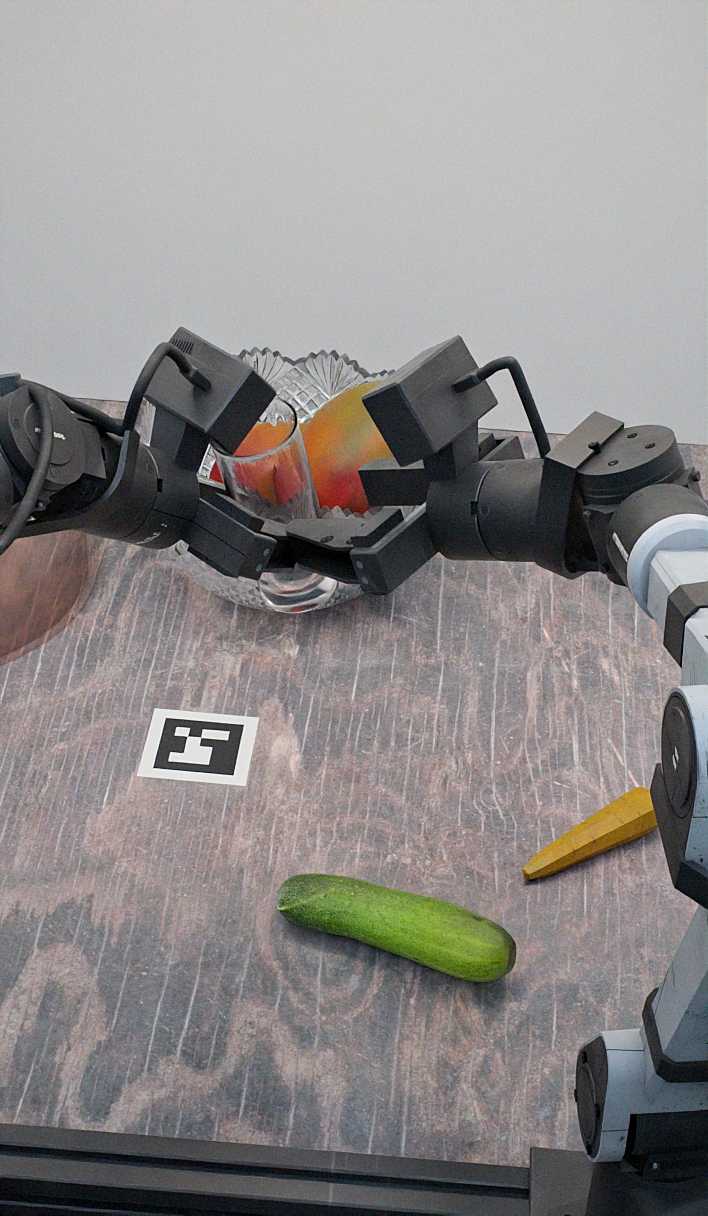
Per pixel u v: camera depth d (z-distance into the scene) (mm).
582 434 1180
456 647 1762
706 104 1841
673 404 2012
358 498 1681
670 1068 1072
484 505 1212
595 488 1152
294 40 1832
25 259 1970
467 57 1831
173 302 1985
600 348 1983
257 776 1621
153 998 1435
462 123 1865
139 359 2022
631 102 1844
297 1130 1350
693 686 951
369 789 1615
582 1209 1249
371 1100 1373
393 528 1235
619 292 1949
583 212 1906
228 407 1227
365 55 1836
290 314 1984
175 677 1713
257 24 1826
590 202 1900
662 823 978
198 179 1912
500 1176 1278
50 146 1903
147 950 1470
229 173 1907
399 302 1969
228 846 1558
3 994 1431
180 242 1949
